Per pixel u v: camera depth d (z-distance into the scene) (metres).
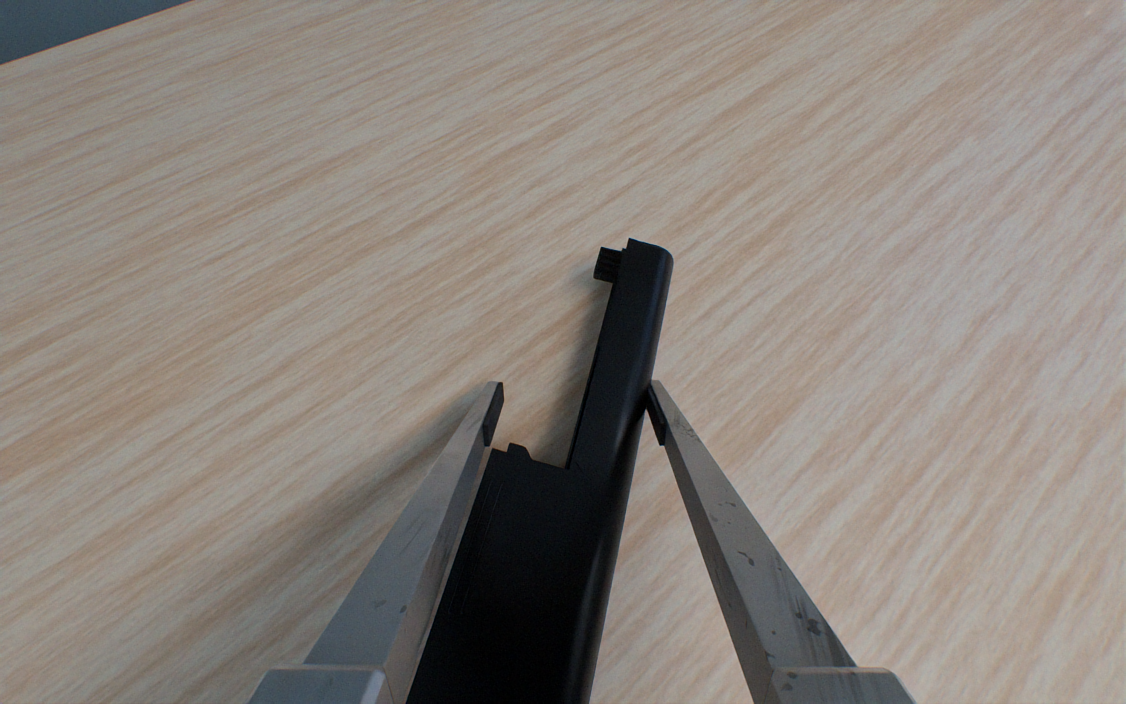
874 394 0.175
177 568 0.144
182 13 0.279
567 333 0.184
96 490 0.154
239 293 0.190
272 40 0.268
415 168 0.224
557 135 0.236
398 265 0.197
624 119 0.243
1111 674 0.136
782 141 0.237
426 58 0.263
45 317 0.183
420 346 0.180
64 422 0.164
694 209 0.215
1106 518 0.156
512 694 0.113
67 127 0.232
